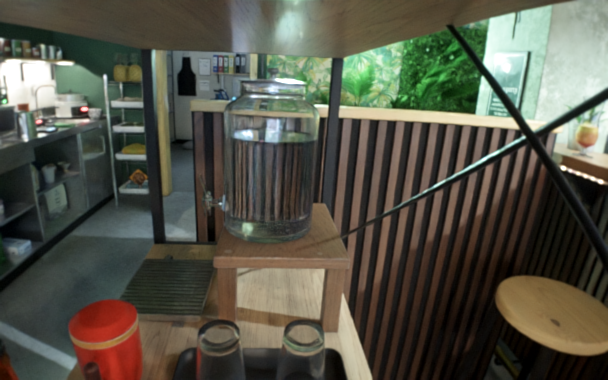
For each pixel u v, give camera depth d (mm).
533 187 1153
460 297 1257
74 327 391
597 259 1166
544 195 1455
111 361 395
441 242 1176
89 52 3354
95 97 3499
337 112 801
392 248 1188
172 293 652
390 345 1310
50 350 1575
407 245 1188
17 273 2127
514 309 829
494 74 1615
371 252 1187
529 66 1379
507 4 196
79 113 3213
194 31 429
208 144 1032
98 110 3172
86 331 385
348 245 1154
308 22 331
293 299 679
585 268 1211
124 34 463
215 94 6498
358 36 405
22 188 2235
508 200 1146
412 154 1070
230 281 545
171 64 6411
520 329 789
